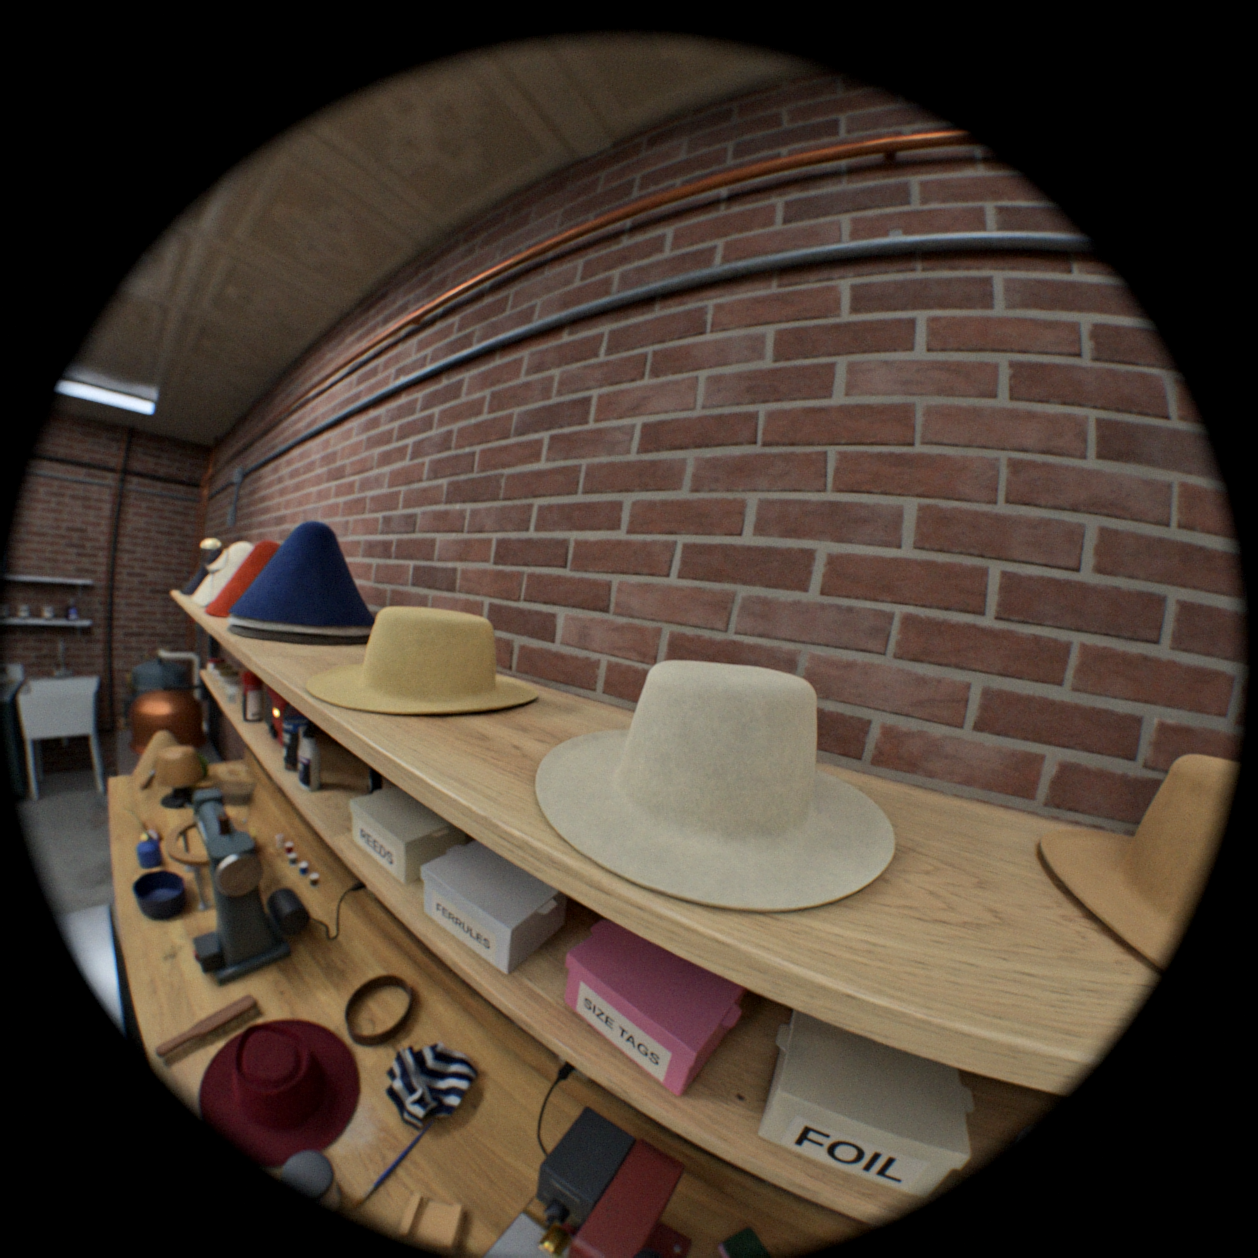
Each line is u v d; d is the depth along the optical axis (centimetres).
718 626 56.1
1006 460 37.8
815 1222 42.2
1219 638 25.8
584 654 68.3
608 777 35.2
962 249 36.5
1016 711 37.9
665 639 60.6
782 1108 30.6
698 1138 32.0
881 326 43.7
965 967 15.4
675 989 43.2
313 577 79.0
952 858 26.6
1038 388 34.8
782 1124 30.4
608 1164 40.5
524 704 57.5
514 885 58.6
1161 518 28.9
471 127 60.9
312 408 141.2
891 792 40.6
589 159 68.5
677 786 27.2
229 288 106.2
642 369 62.0
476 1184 48.5
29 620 185.8
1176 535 28.2
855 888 21.3
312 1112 51.9
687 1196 50.6
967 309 38.1
